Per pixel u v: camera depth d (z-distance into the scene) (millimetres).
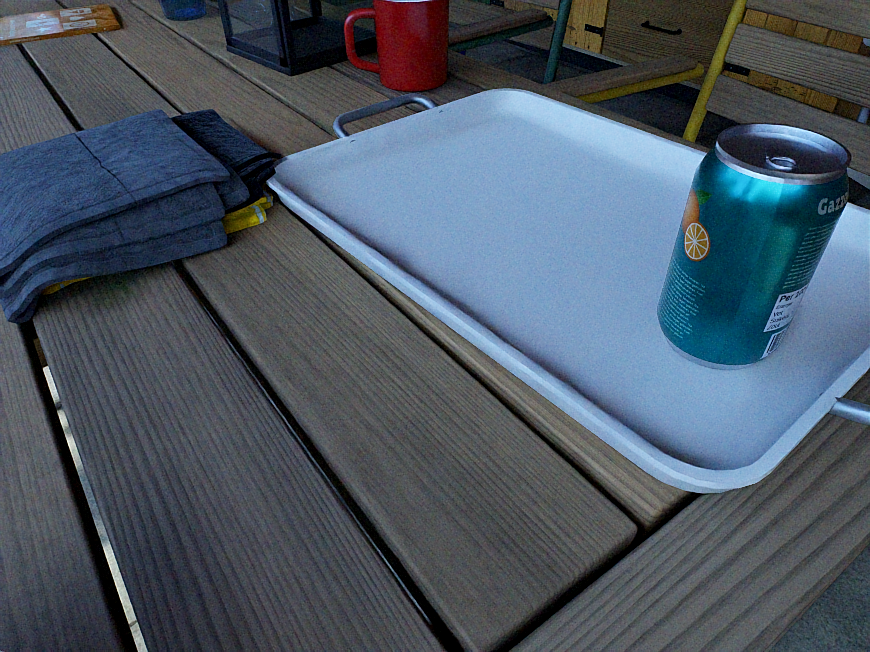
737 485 254
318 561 257
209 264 428
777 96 978
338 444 304
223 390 334
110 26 899
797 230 268
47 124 630
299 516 273
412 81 667
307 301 393
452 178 514
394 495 281
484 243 437
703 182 287
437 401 324
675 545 259
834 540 259
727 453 292
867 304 375
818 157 276
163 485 287
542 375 302
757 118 1011
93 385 339
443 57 669
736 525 265
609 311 375
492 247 432
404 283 368
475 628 234
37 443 308
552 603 246
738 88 1030
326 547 261
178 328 375
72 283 414
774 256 277
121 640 235
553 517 270
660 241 434
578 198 484
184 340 366
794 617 237
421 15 625
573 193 490
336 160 525
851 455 292
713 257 292
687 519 268
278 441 306
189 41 875
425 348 357
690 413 311
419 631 234
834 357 340
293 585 249
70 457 322
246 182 464
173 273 420
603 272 407
